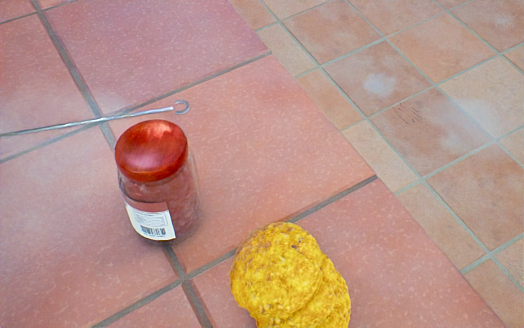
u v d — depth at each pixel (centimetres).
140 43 86.1
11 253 65.0
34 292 62.2
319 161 72.4
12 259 64.6
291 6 245.4
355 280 62.6
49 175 71.4
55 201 69.0
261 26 237.4
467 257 172.6
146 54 84.6
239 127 75.9
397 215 67.5
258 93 79.7
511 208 183.1
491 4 245.3
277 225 51.3
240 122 76.4
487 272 169.8
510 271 170.1
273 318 49.1
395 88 215.4
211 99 79.0
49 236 66.2
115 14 90.1
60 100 79.0
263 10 243.7
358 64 223.5
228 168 71.8
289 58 225.6
